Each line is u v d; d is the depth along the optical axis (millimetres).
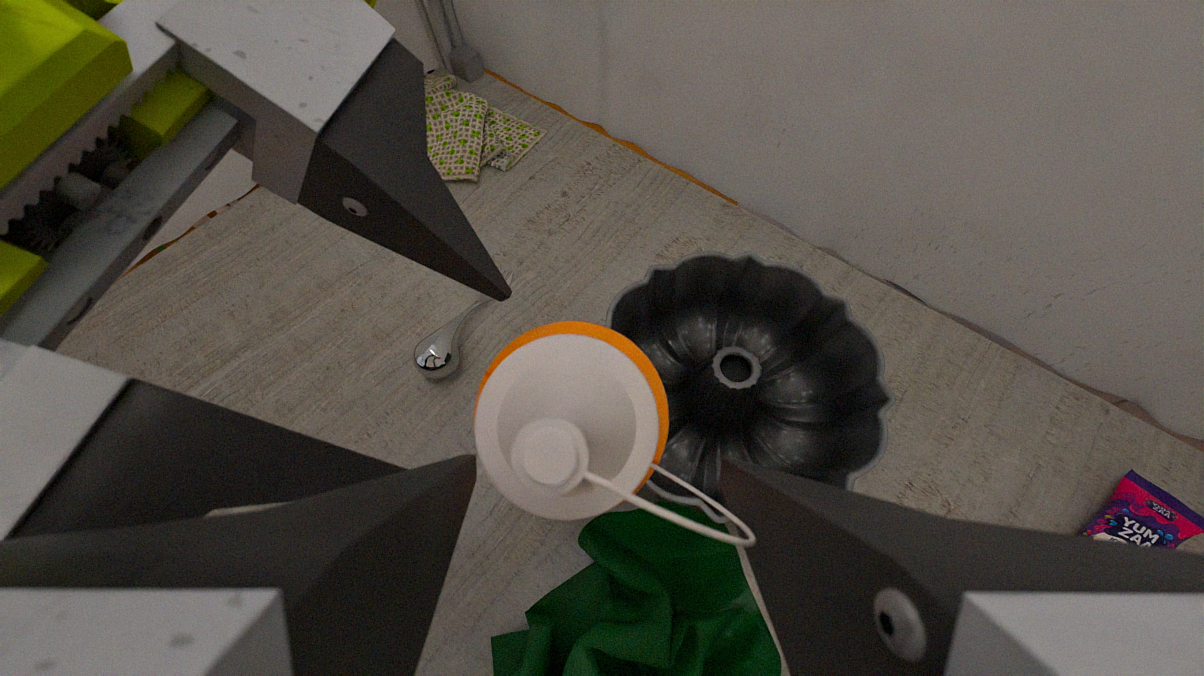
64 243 77
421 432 472
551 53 629
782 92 448
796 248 555
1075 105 318
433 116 641
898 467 432
